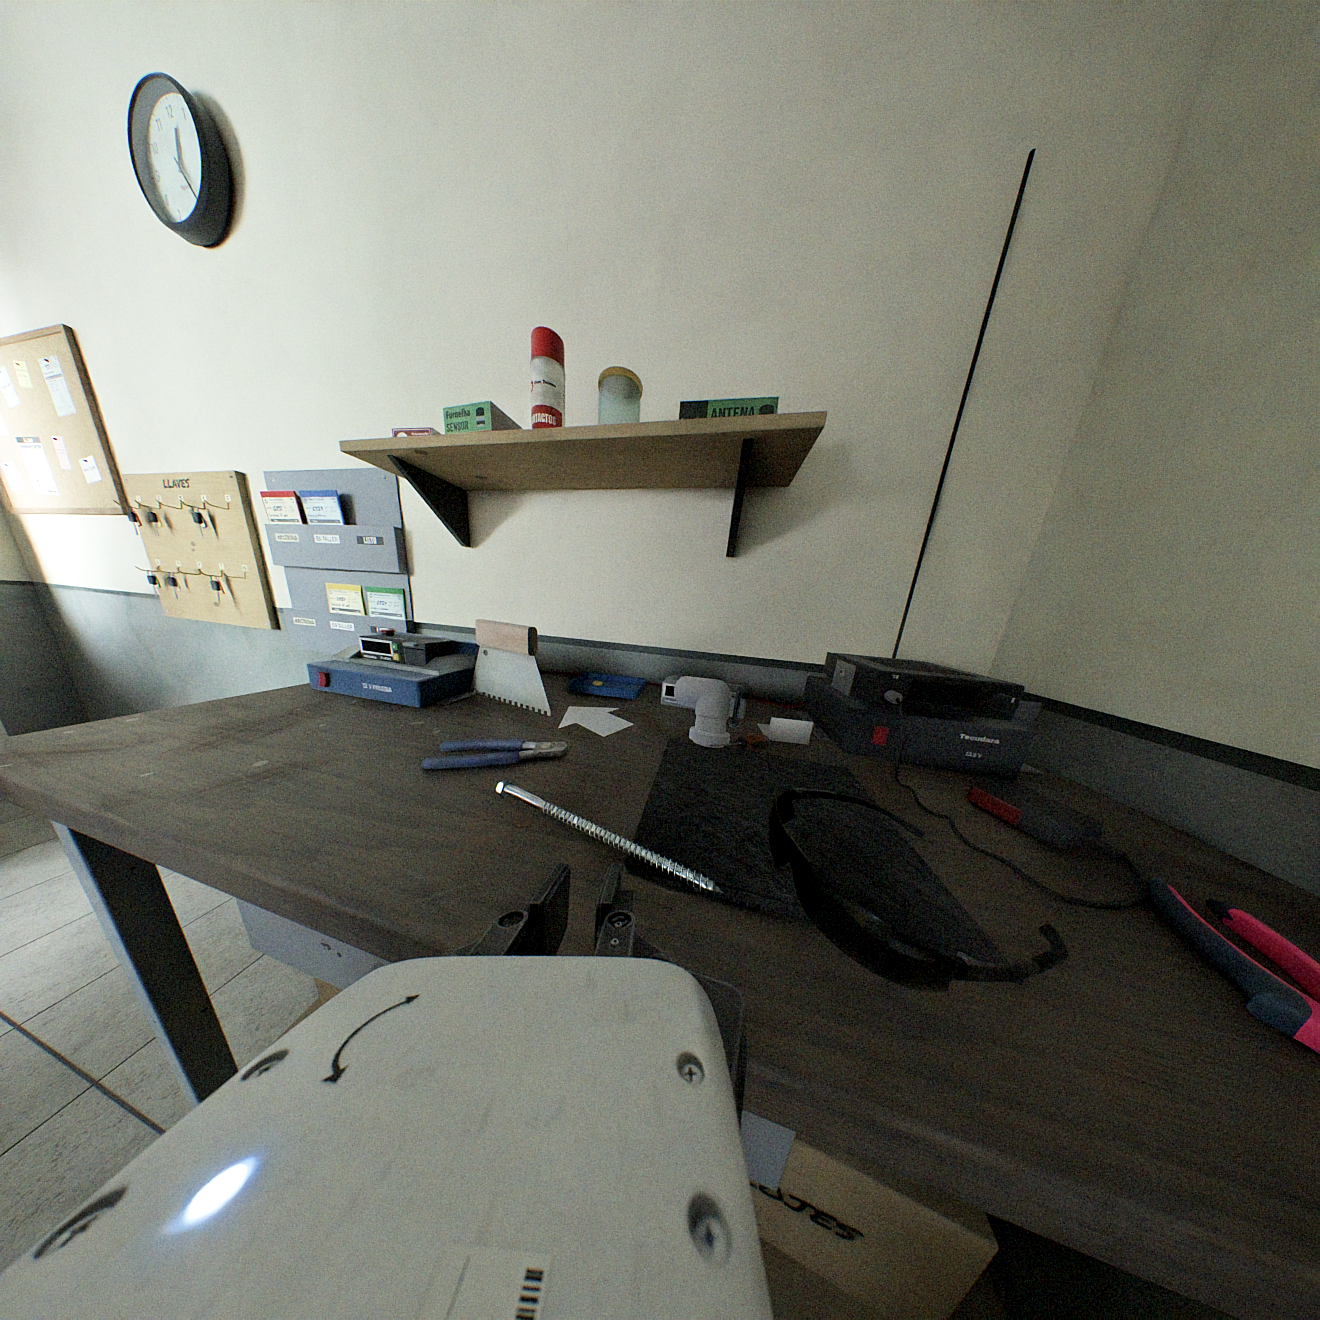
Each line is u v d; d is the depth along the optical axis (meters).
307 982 0.788
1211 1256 0.098
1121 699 0.385
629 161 0.530
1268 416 0.303
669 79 0.496
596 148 0.537
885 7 0.427
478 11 0.534
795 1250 0.381
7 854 1.068
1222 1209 0.103
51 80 0.763
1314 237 0.290
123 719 0.378
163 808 0.242
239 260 0.749
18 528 1.253
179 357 0.859
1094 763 0.403
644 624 0.709
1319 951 0.196
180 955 0.422
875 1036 0.140
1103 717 0.399
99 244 0.839
